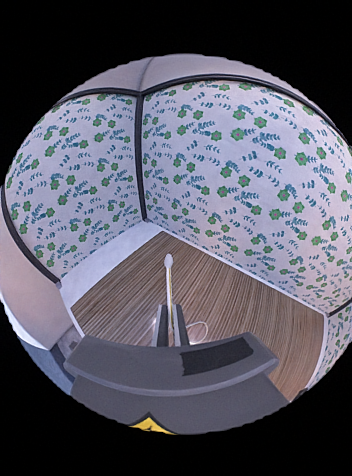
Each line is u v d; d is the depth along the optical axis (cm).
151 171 50.7
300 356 15.8
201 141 30.2
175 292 43.7
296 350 19.7
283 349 22.9
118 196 52.0
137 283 44.2
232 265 57.6
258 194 32.0
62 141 12.1
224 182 36.5
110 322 30.1
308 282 33.8
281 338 27.3
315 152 10.3
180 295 43.0
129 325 31.1
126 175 49.0
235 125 20.8
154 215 72.0
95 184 37.1
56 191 22.1
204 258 59.1
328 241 20.7
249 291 46.3
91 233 46.8
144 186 60.3
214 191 41.0
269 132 16.6
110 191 46.1
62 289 32.1
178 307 9.2
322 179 13.7
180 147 35.4
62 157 16.8
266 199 31.2
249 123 18.0
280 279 44.7
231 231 47.7
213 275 51.8
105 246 56.8
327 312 26.7
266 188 29.1
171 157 40.4
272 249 40.0
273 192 28.3
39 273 29.7
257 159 25.0
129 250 57.3
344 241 14.0
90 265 46.0
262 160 24.2
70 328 55.2
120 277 44.8
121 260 51.7
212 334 32.2
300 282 37.2
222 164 32.5
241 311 39.0
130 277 45.7
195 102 19.0
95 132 21.4
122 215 60.9
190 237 65.4
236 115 17.9
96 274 43.3
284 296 43.5
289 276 40.4
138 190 61.2
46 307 33.0
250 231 42.2
